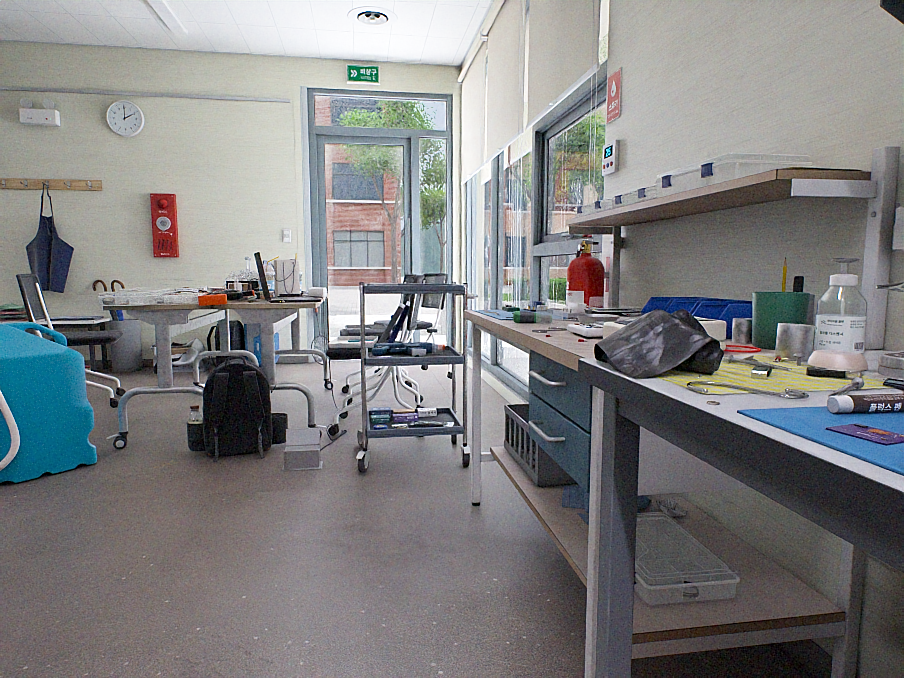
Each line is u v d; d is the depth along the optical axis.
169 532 1.982
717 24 1.589
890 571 1.094
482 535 1.961
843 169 1.080
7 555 1.822
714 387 0.634
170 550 1.855
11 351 2.398
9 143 4.980
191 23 4.548
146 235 5.232
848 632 1.148
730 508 1.570
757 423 0.490
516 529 2.006
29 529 2.005
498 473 2.558
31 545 1.889
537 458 1.794
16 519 2.085
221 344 4.182
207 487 2.392
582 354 1.028
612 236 2.181
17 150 4.995
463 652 1.361
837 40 1.193
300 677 1.277
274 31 4.700
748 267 1.480
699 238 1.691
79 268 5.175
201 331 5.398
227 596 1.594
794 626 1.132
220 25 4.585
